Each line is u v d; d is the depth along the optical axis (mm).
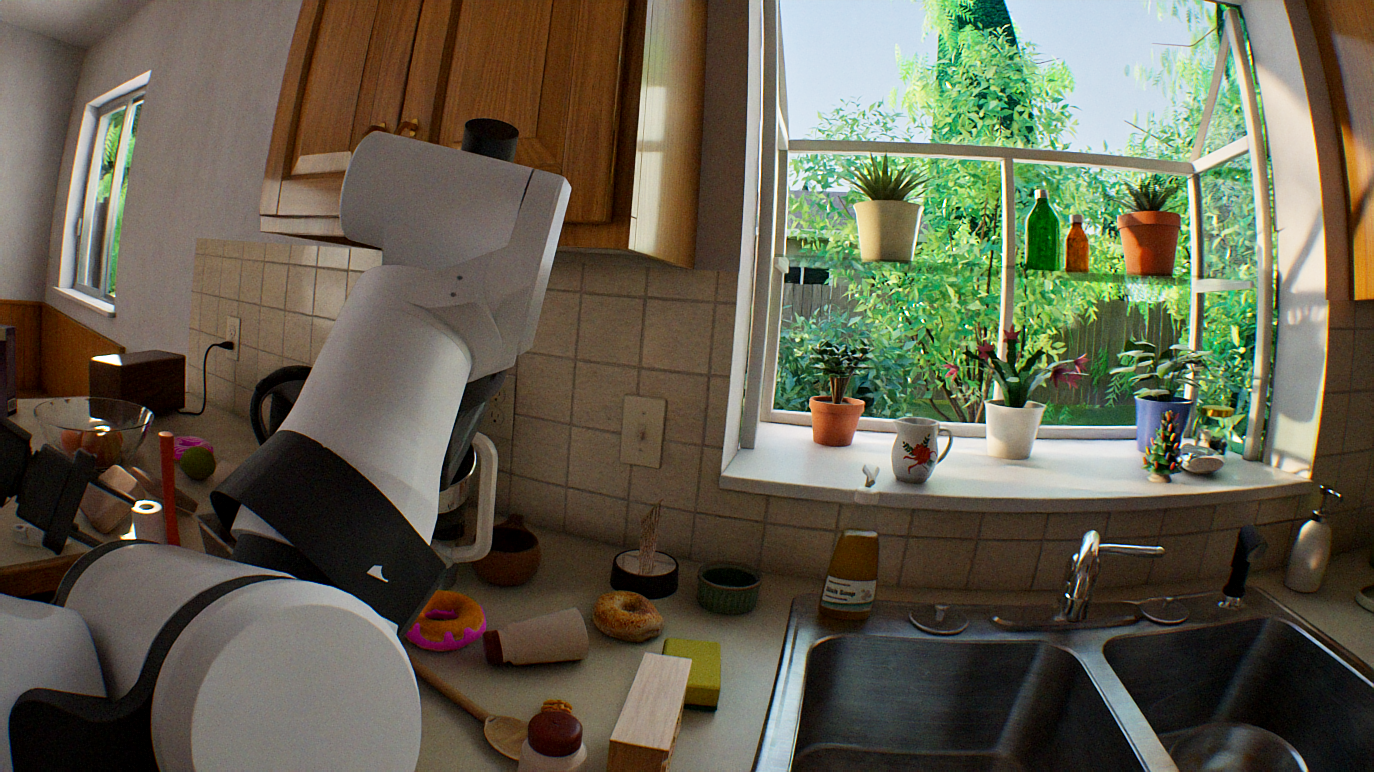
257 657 86
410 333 216
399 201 282
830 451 969
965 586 667
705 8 898
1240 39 658
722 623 631
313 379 198
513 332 254
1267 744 189
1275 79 575
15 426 350
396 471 178
